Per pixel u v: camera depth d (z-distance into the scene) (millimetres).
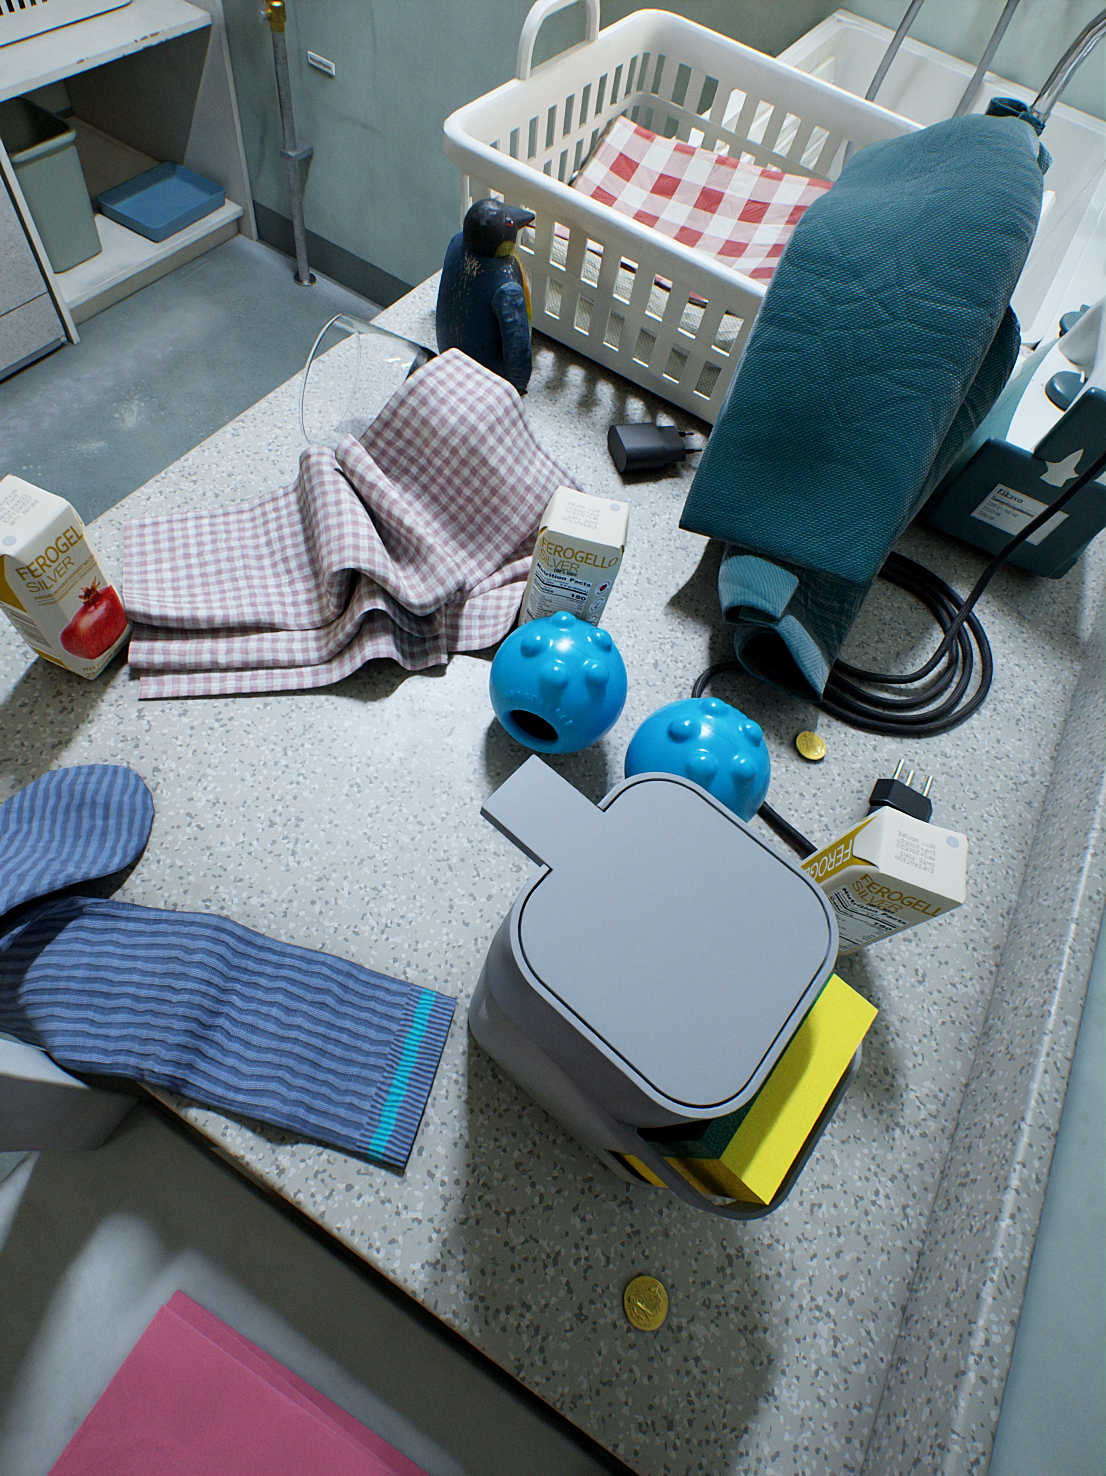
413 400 462
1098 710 481
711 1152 227
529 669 386
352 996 359
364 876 394
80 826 381
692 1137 235
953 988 412
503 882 404
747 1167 226
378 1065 349
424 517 487
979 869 449
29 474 1606
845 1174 360
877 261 420
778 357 437
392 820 411
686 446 591
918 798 446
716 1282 332
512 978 228
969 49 1108
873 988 405
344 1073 345
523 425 484
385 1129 337
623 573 519
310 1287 374
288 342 1919
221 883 382
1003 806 473
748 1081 214
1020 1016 379
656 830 244
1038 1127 334
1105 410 460
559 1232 332
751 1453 306
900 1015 400
